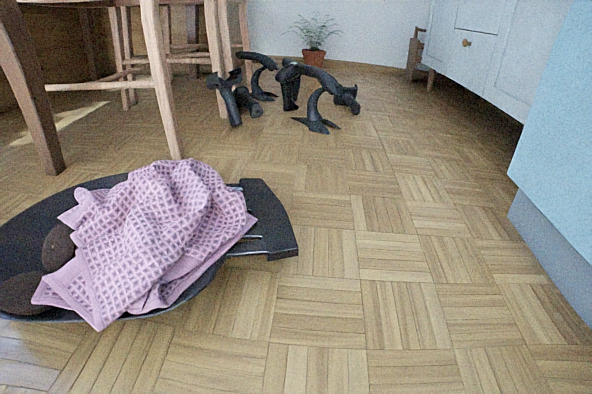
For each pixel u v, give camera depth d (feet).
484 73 3.120
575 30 1.242
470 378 1.023
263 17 6.083
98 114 3.444
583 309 1.239
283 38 6.314
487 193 2.296
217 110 3.569
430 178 2.440
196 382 0.991
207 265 1.199
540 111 1.487
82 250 1.043
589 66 1.165
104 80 2.296
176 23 4.973
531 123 1.572
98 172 2.216
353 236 1.767
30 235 1.281
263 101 3.960
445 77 5.799
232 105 2.988
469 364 1.077
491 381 1.004
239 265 1.524
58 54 4.343
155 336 1.133
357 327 1.251
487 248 1.715
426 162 2.693
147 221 1.125
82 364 0.967
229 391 0.979
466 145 3.182
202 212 1.209
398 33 6.034
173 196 1.218
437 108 4.425
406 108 4.201
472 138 3.413
